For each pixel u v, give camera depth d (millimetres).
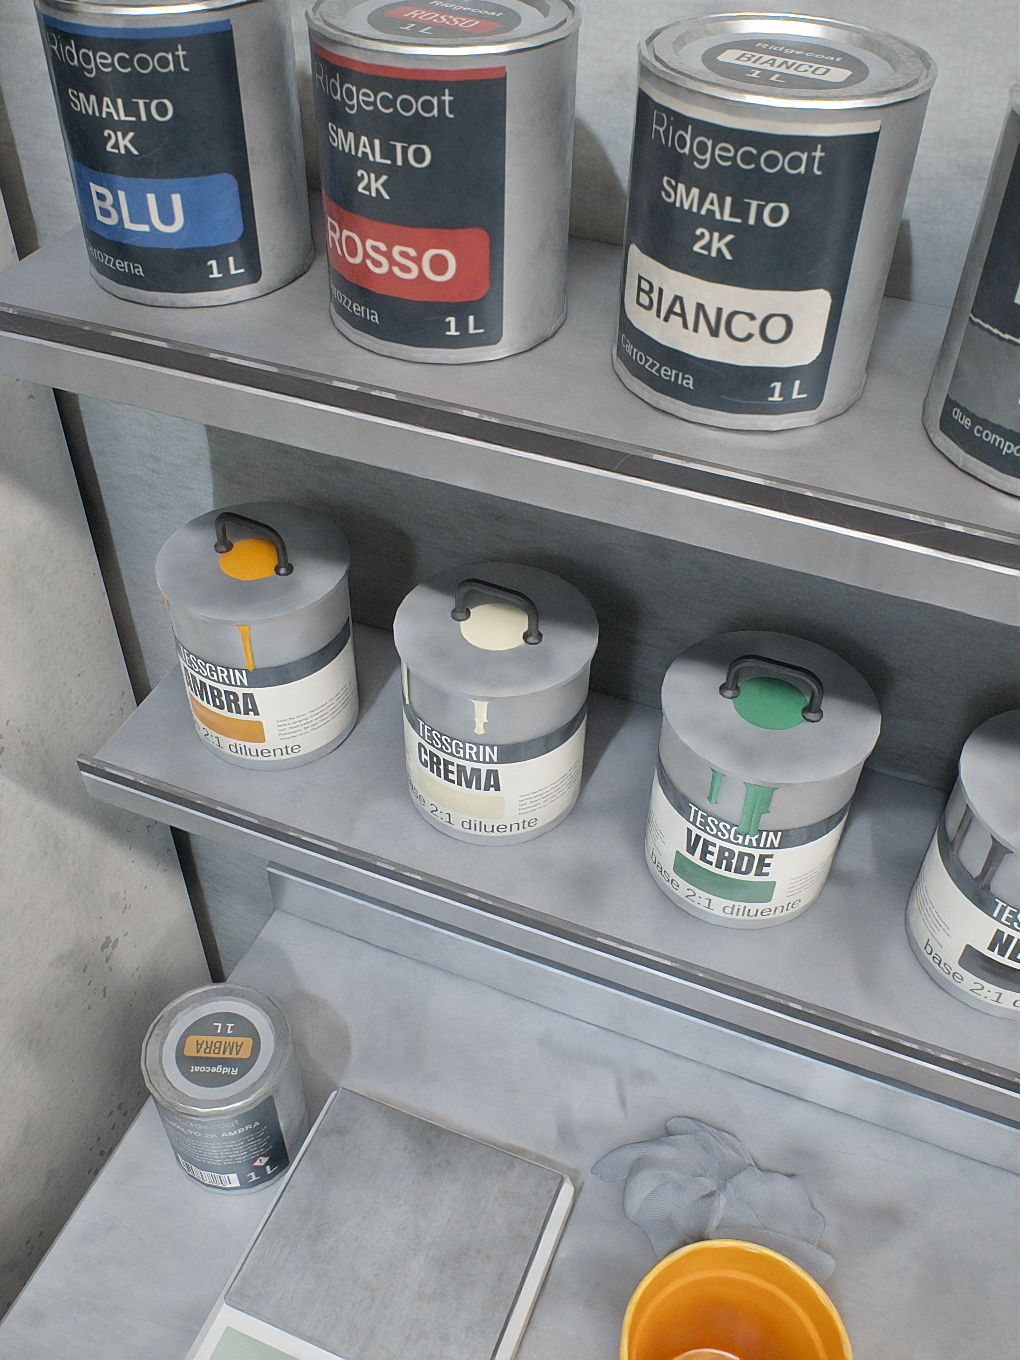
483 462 486
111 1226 905
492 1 496
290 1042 878
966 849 605
